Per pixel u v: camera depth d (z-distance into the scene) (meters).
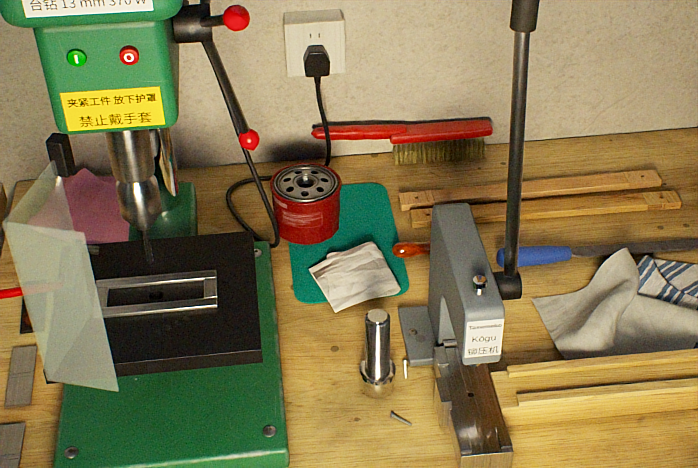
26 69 1.550
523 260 1.465
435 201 1.588
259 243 1.480
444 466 1.217
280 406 1.245
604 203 1.577
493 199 1.599
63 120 0.955
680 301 1.416
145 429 1.222
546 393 1.246
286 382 1.322
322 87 1.626
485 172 1.664
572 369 1.280
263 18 1.541
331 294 1.427
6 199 1.676
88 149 1.648
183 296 1.169
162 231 1.290
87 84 0.934
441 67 1.629
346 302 1.419
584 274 1.472
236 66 1.586
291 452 1.236
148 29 0.907
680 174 1.651
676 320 1.379
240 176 1.665
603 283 1.422
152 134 1.247
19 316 1.424
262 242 1.482
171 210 1.322
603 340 1.333
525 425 1.263
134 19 0.878
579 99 1.697
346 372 1.333
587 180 1.623
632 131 1.750
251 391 1.264
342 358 1.353
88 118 0.955
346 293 1.428
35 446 1.251
